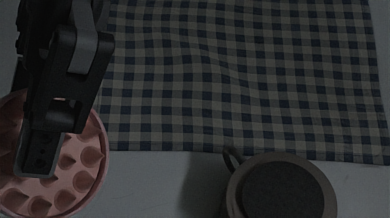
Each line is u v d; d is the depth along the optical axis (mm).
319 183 599
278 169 597
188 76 730
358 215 652
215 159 677
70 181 373
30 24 303
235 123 701
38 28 301
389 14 803
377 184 672
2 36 748
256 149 684
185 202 648
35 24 300
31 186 359
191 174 665
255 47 760
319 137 697
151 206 643
